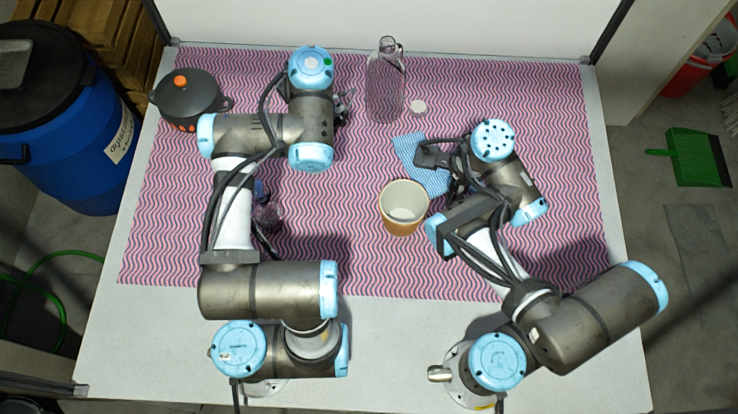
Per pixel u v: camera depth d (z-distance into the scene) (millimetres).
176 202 1146
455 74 1302
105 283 1068
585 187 1171
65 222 1919
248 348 814
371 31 1274
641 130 2113
